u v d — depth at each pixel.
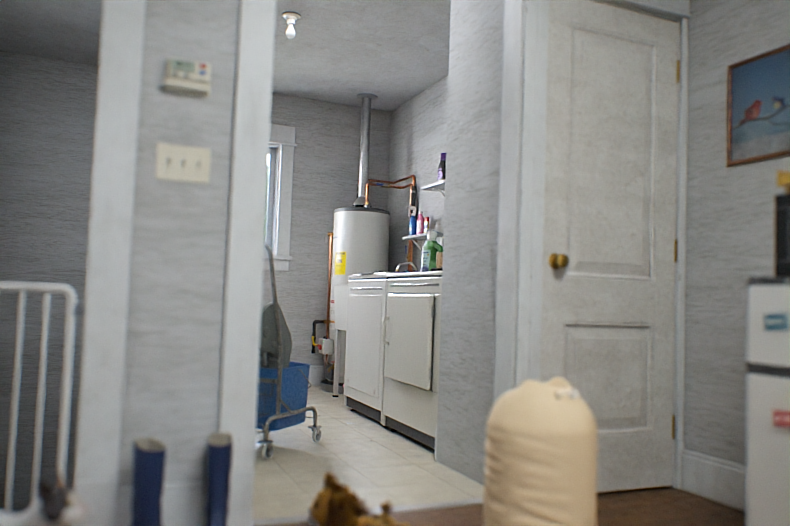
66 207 5.127
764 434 1.949
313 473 2.928
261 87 2.240
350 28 4.344
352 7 4.029
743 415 2.645
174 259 2.131
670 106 2.978
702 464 2.789
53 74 5.127
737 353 2.686
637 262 2.875
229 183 2.208
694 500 2.725
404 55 4.789
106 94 2.051
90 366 2.005
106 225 2.037
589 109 2.805
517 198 2.646
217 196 2.191
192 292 2.149
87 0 4.066
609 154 2.838
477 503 2.564
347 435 3.762
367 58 4.876
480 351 2.914
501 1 2.915
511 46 2.745
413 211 5.425
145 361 2.086
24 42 4.805
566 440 1.886
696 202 2.916
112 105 2.056
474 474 2.902
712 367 2.792
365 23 4.257
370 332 4.216
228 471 2.026
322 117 5.959
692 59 2.981
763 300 1.976
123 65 2.073
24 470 4.952
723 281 2.766
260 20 2.247
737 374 2.681
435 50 4.672
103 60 2.051
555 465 1.877
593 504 1.943
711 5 2.901
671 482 2.899
